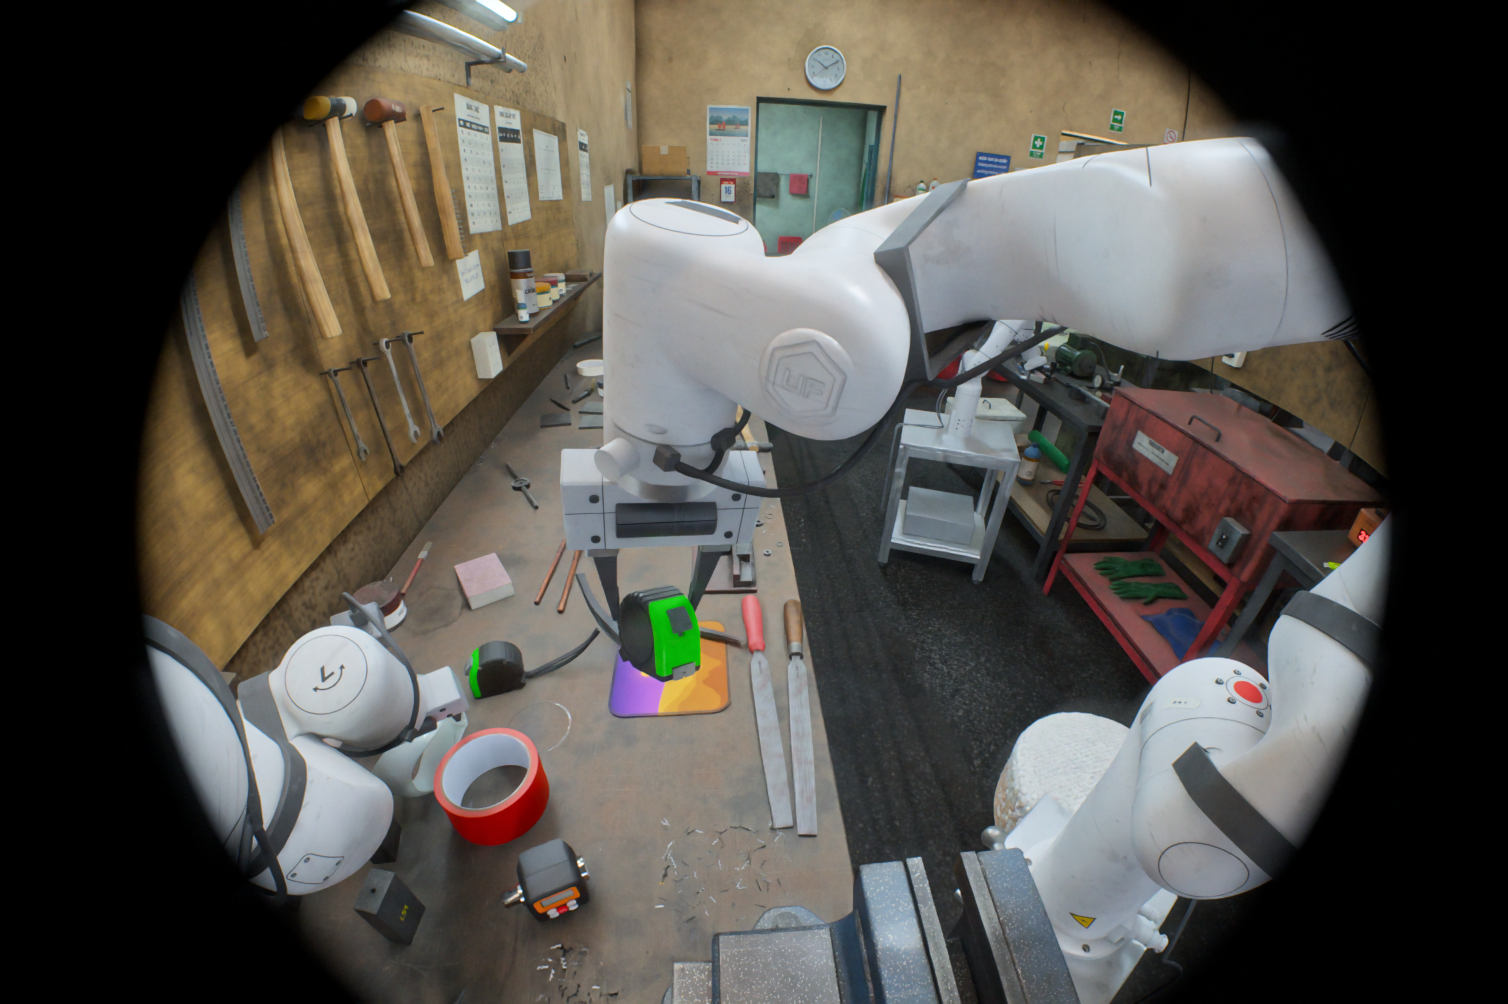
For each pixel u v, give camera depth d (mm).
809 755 635
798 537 2569
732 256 216
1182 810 270
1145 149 175
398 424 906
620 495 327
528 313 1393
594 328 2597
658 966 448
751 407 244
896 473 2149
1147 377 2261
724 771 622
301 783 239
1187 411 1636
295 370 645
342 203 706
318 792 251
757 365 223
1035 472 2620
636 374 257
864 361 206
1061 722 1220
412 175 891
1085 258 217
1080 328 248
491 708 678
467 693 695
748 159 3972
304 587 709
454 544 974
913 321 236
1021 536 2649
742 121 3822
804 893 510
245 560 564
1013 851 384
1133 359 2556
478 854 521
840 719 1710
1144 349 210
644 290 228
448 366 1087
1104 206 193
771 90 3719
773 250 8118
